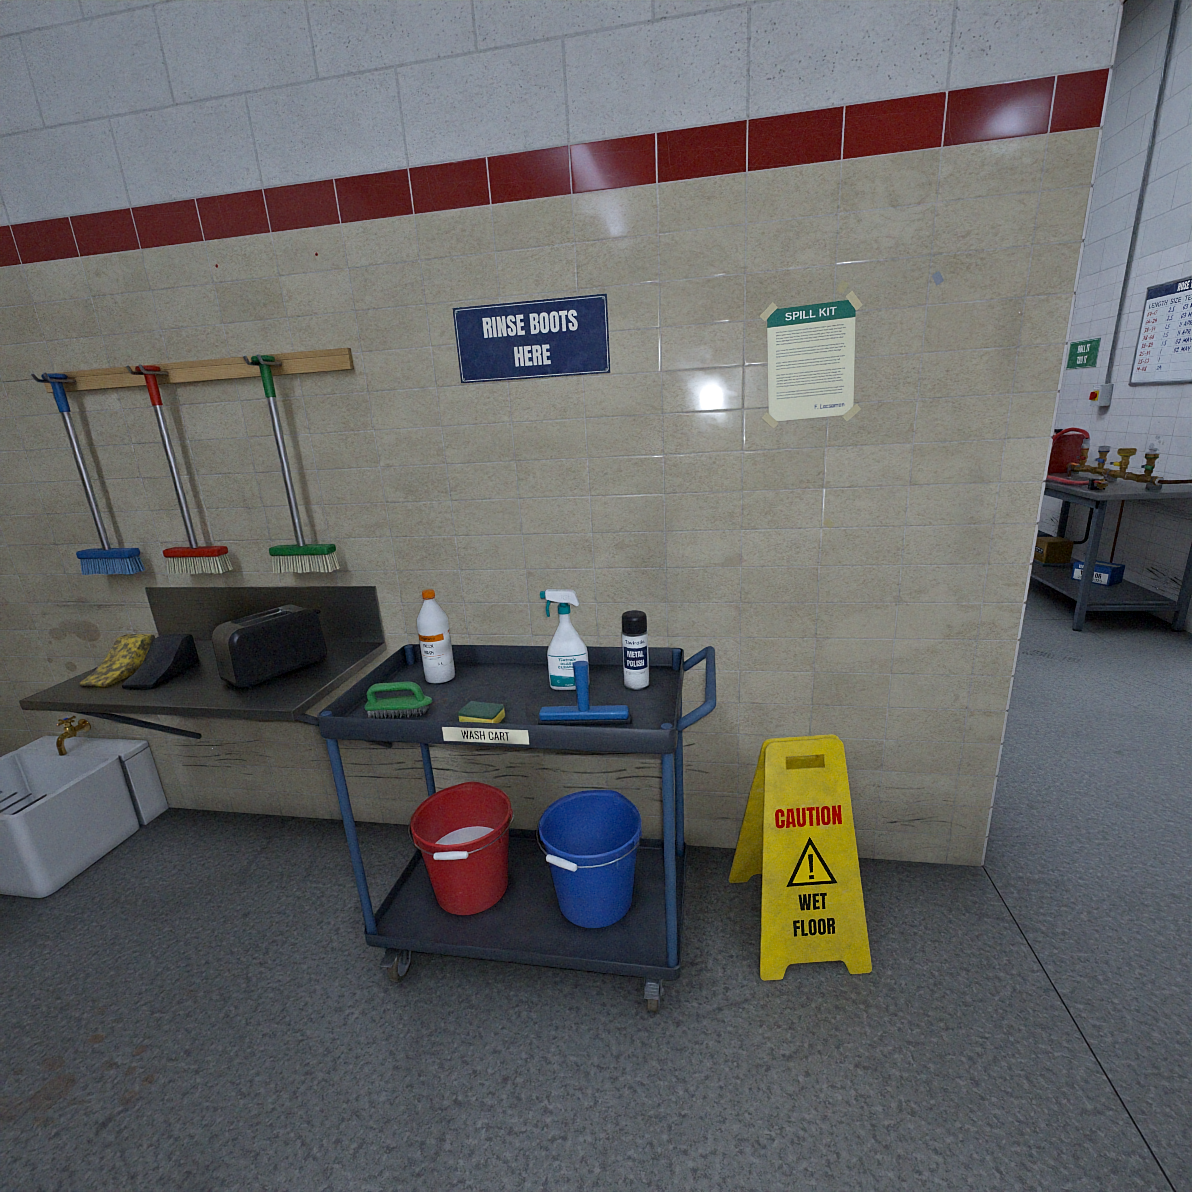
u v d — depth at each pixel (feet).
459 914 5.560
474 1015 5.115
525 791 7.109
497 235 5.345
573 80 4.901
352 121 5.273
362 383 5.964
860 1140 4.100
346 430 6.142
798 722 6.244
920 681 5.892
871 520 5.521
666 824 4.411
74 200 5.916
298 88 5.269
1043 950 5.395
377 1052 4.862
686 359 5.382
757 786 5.543
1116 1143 4.002
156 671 6.089
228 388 6.226
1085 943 5.439
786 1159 4.022
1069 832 6.790
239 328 6.012
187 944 5.999
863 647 5.888
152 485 6.733
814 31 4.539
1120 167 13.848
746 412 5.427
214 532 6.778
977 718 5.905
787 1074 4.527
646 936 5.227
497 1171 4.050
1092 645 11.549
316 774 7.589
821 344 5.155
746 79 4.704
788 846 5.219
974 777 6.090
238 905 6.455
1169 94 12.377
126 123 5.611
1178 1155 3.922
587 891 5.152
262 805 7.909
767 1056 4.660
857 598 5.755
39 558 7.320
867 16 4.461
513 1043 4.868
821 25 4.522
